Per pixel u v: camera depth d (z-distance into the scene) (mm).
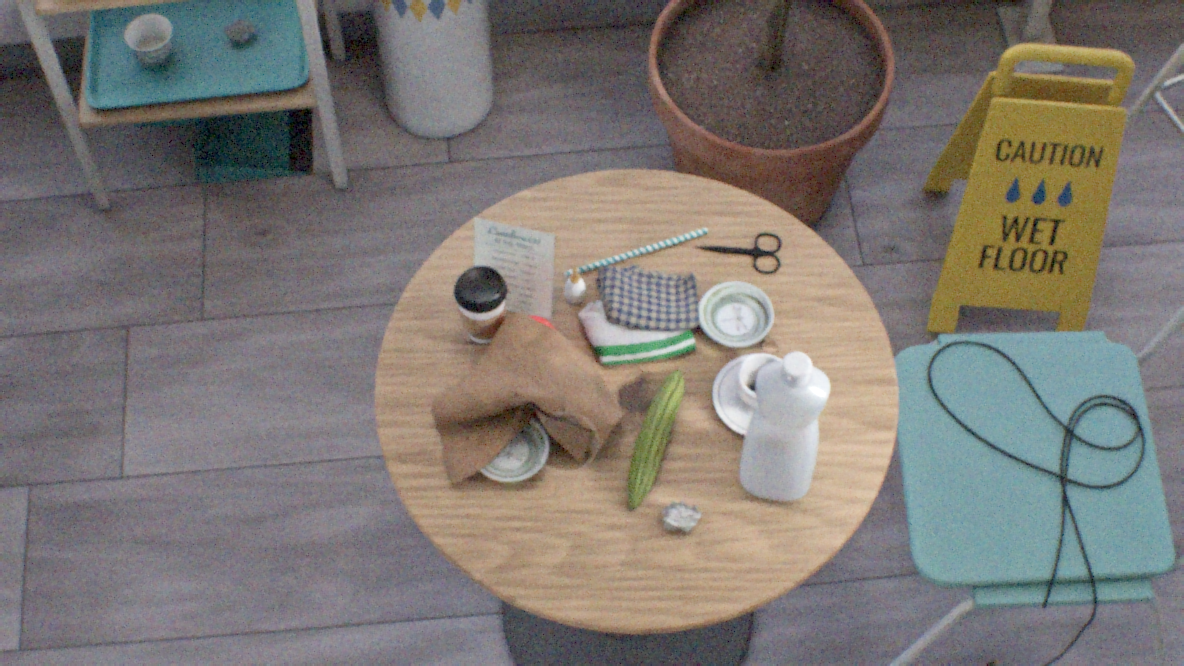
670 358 2231
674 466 2154
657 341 2221
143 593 2870
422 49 3109
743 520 2117
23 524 2933
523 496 2134
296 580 2882
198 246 3217
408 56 3134
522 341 2162
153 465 2990
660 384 2187
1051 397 2518
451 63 3154
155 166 3311
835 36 3060
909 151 3321
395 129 3350
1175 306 3145
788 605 2858
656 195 2358
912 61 3433
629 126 3351
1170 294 3158
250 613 2853
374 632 2836
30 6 2768
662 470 2151
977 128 2979
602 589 2072
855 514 2120
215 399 3055
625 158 3313
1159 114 3368
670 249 2314
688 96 2992
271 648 2822
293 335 3120
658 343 2219
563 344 2162
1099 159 2813
